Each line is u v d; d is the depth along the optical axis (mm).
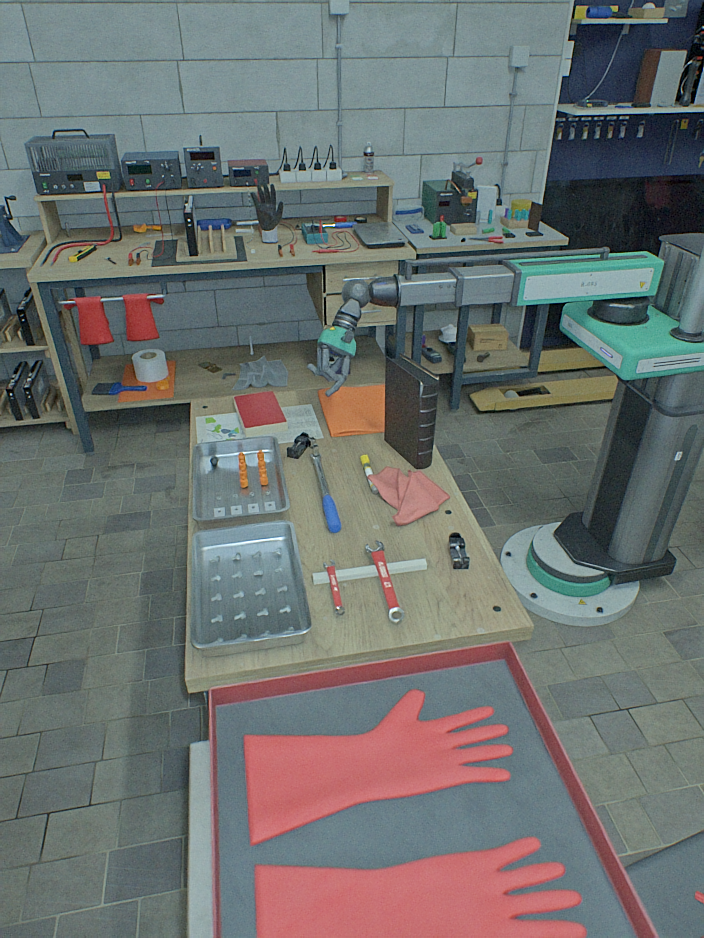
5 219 2776
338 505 1422
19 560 2451
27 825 1648
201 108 2890
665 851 1216
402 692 957
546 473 2909
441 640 1116
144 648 2109
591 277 1659
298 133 3018
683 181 3598
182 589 2326
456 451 3057
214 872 721
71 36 2661
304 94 2934
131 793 1715
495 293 1644
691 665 2051
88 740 1841
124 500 2753
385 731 895
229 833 793
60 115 2806
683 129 3441
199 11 2694
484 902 723
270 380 3143
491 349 3456
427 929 705
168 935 1450
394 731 895
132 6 2644
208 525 1338
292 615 1159
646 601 2272
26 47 2653
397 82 2977
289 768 857
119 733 1859
